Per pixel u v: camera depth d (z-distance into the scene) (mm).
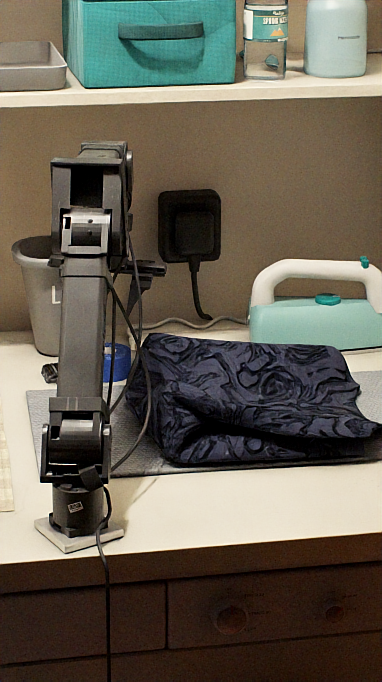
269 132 2436
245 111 2416
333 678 1940
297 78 2181
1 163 2373
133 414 2101
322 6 2154
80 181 1840
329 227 2514
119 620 1846
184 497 1874
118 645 1858
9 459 1975
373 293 2337
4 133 2357
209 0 2084
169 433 1934
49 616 1826
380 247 2544
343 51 2166
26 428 2070
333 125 2452
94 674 1871
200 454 1938
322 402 2115
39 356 2329
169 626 1863
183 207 2397
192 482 1914
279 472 1943
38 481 1914
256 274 2520
